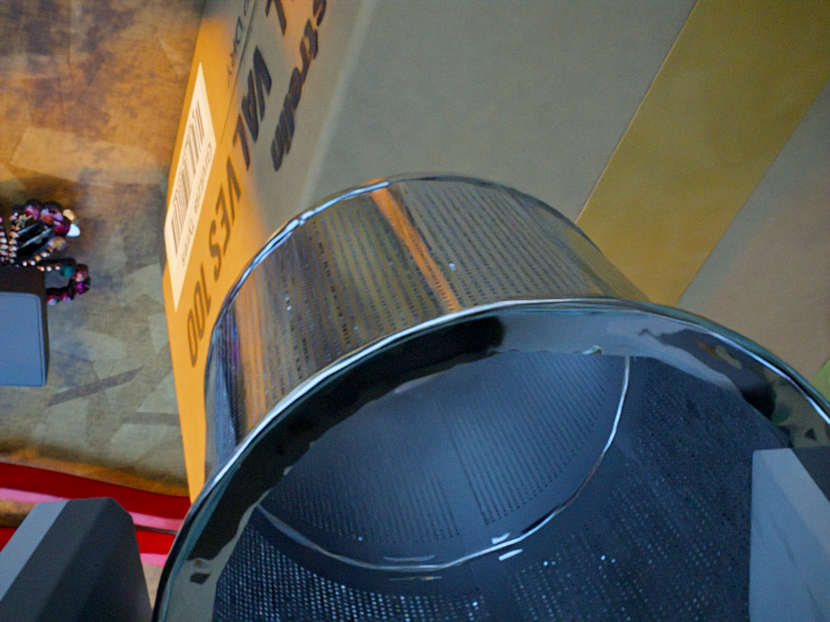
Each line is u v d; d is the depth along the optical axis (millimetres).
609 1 266
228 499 113
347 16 263
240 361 150
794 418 118
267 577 177
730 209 331
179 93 437
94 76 423
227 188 368
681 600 163
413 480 197
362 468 195
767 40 285
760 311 374
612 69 282
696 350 114
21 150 441
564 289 129
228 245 365
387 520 199
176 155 448
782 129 311
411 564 202
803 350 397
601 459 200
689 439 170
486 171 299
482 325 110
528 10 263
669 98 293
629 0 267
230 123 367
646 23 274
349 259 149
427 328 109
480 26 264
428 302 127
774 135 312
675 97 293
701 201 326
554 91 284
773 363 115
